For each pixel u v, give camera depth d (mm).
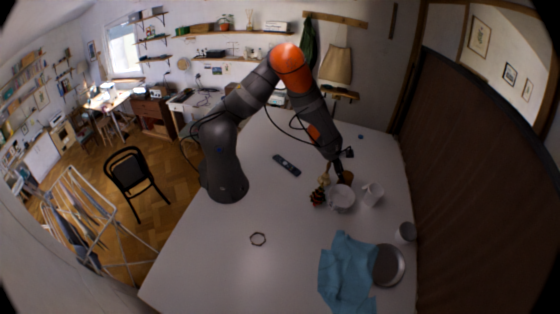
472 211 451
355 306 612
